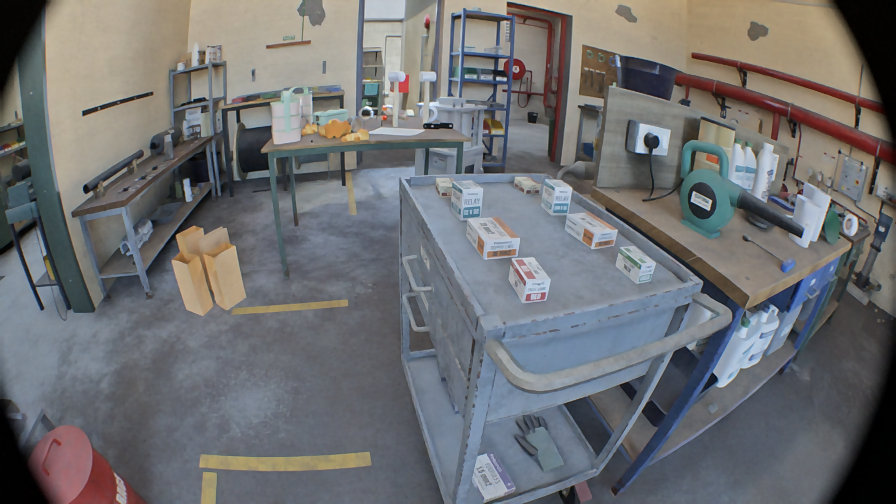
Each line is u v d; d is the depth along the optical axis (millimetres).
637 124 900
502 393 586
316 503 930
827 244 815
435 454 946
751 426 1072
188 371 1343
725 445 1029
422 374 1265
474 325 507
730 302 605
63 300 1547
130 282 1885
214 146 3095
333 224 2806
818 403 1028
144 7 1752
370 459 1119
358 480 1037
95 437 841
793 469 771
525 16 7648
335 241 2555
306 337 1664
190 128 3164
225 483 913
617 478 1018
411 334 1739
